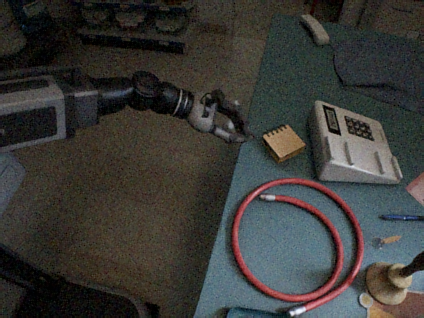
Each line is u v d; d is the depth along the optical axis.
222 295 0.491
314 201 0.598
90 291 1.082
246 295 0.489
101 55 2.514
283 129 0.689
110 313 1.033
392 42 0.967
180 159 1.793
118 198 1.636
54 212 1.583
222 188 1.665
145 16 2.415
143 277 1.368
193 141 1.877
